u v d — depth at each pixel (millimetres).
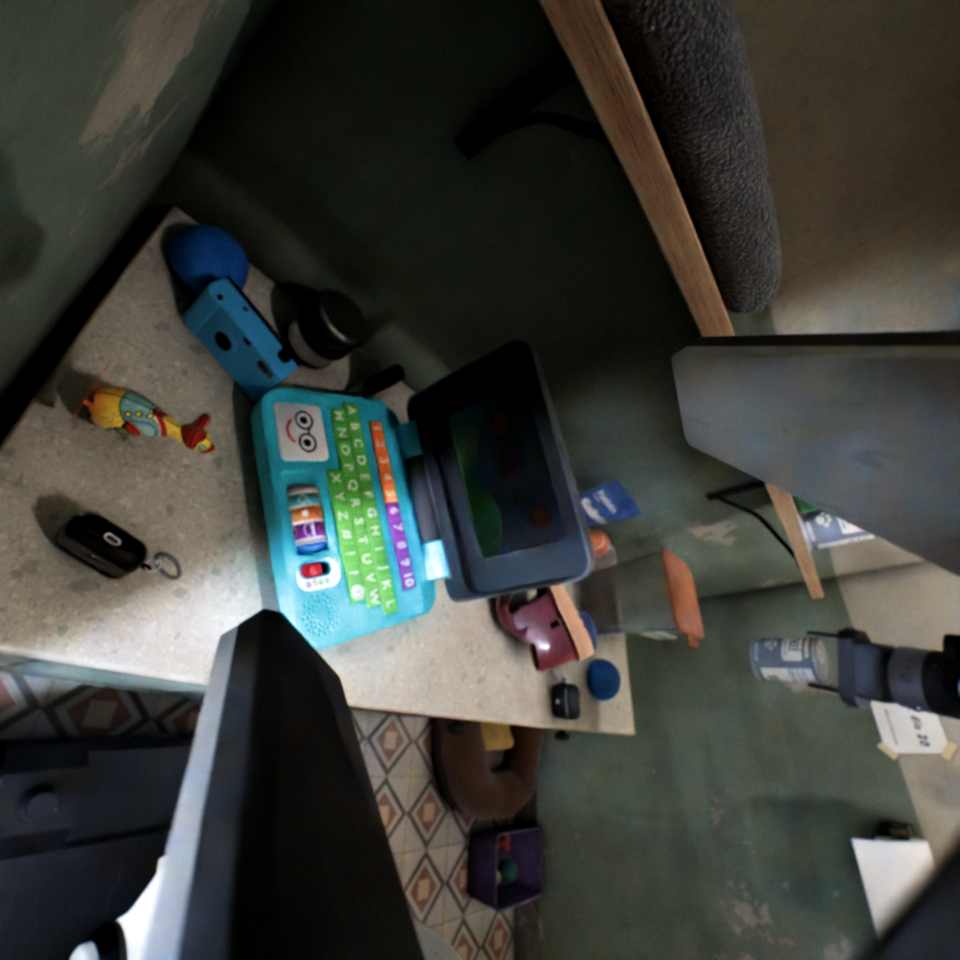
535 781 1603
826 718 1271
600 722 900
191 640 377
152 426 347
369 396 648
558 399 748
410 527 555
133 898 693
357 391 602
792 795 1243
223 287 433
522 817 1684
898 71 358
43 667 575
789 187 446
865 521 63
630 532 1174
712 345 76
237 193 479
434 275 560
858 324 584
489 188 466
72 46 97
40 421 336
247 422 482
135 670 339
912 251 492
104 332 391
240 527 442
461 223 501
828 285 538
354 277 567
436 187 468
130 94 160
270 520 440
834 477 64
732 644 1513
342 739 59
